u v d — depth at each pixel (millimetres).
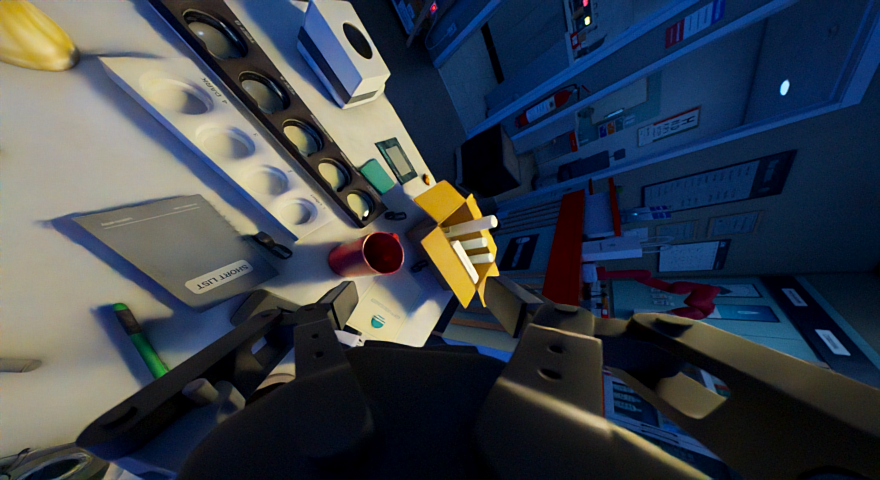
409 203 464
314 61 313
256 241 258
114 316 182
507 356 1133
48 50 163
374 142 406
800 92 2273
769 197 1749
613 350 53
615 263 2804
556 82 1794
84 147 178
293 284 285
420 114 1862
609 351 54
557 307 59
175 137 216
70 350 166
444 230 489
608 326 56
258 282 248
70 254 169
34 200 161
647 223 2288
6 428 147
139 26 205
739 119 3220
